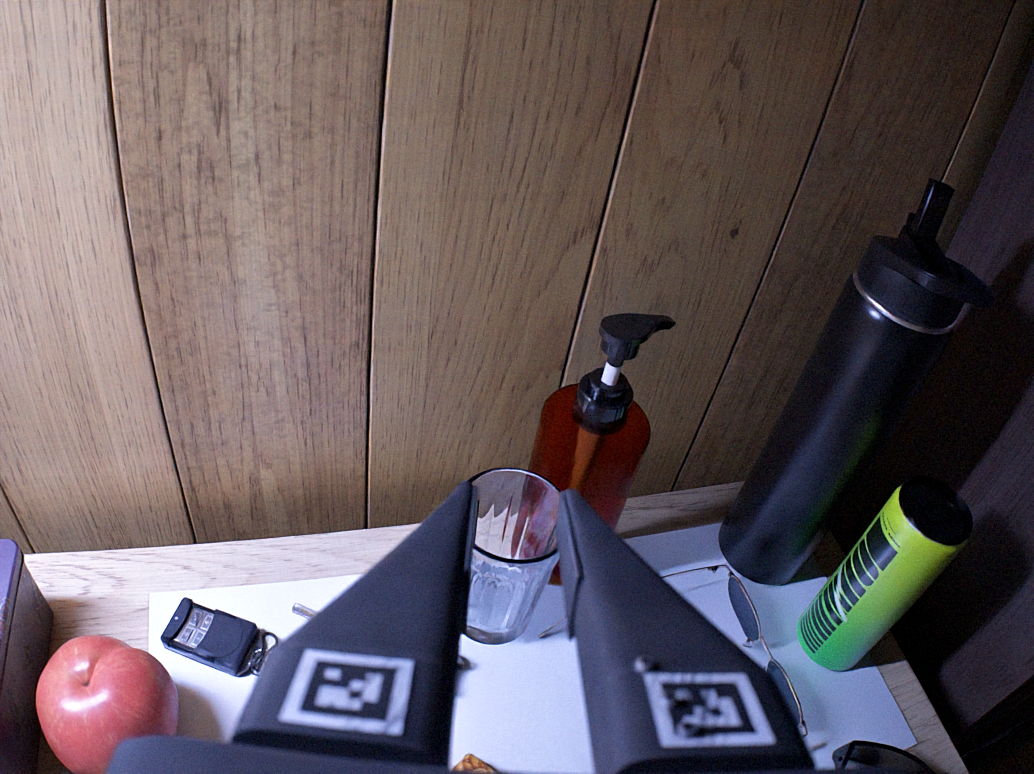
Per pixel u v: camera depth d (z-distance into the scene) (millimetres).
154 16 294
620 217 445
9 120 301
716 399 591
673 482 655
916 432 572
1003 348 480
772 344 564
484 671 460
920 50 412
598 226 446
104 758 319
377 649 121
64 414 427
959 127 463
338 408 488
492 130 385
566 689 458
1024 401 463
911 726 461
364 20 326
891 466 602
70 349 398
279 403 471
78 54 293
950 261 390
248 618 458
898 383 405
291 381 462
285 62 329
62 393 416
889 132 452
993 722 724
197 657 421
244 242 388
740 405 606
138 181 346
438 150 384
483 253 437
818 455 455
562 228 440
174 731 358
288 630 458
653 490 654
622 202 438
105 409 434
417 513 586
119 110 318
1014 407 472
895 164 472
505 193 413
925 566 403
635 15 359
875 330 394
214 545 496
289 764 88
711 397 591
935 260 393
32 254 351
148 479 484
